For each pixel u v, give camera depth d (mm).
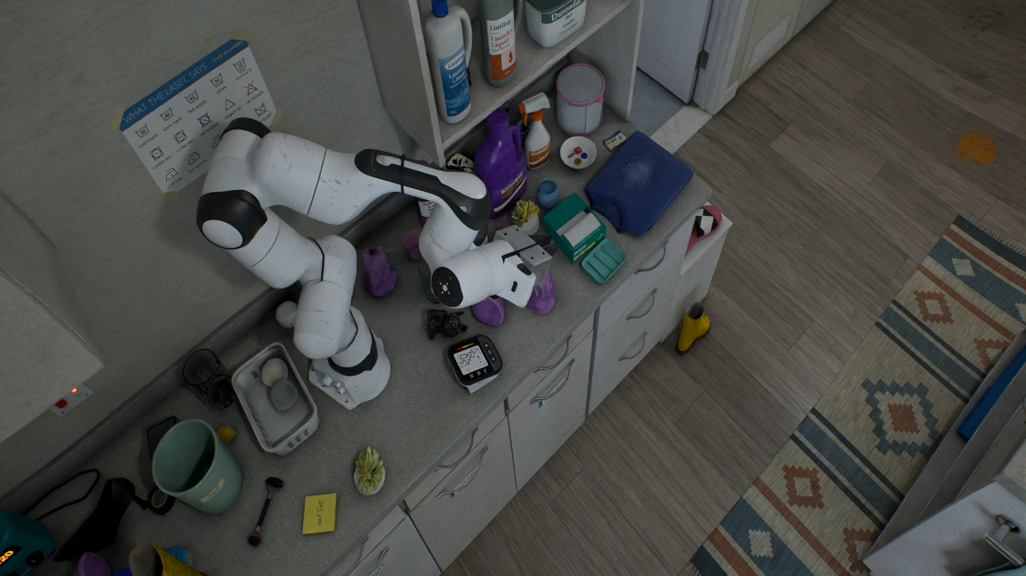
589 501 2386
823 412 2489
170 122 1288
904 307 2685
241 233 1065
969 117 3181
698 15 2956
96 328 1429
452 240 1150
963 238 2832
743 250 2880
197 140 1354
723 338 2675
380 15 1368
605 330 1993
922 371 2541
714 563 2250
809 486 2356
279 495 1527
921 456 2377
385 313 1753
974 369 2530
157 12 1154
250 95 1385
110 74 1155
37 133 1124
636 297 2028
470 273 1126
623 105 2006
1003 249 2791
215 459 1395
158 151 1305
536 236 1368
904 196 2970
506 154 1731
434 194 1103
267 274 1239
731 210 2991
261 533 1486
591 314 1820
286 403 1592
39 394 1046
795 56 3464
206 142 1372
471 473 1842
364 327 1489
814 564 2224
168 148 1317
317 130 1567
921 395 2493
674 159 1889
